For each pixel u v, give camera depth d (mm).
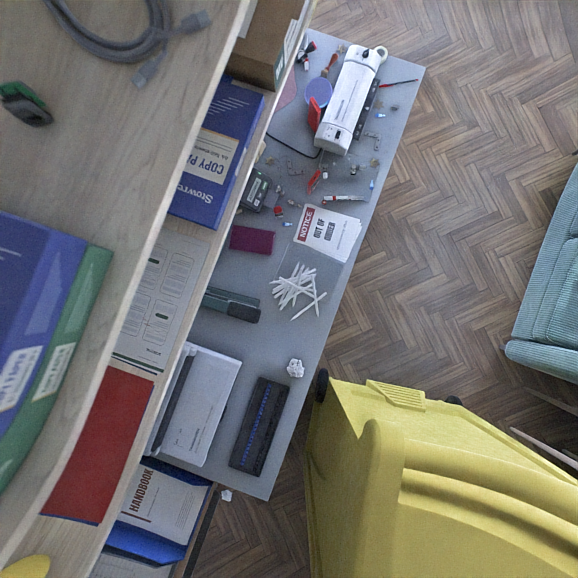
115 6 408
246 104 690
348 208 1199
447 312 2064
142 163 398
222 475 1155
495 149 2115
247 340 1179
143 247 392
